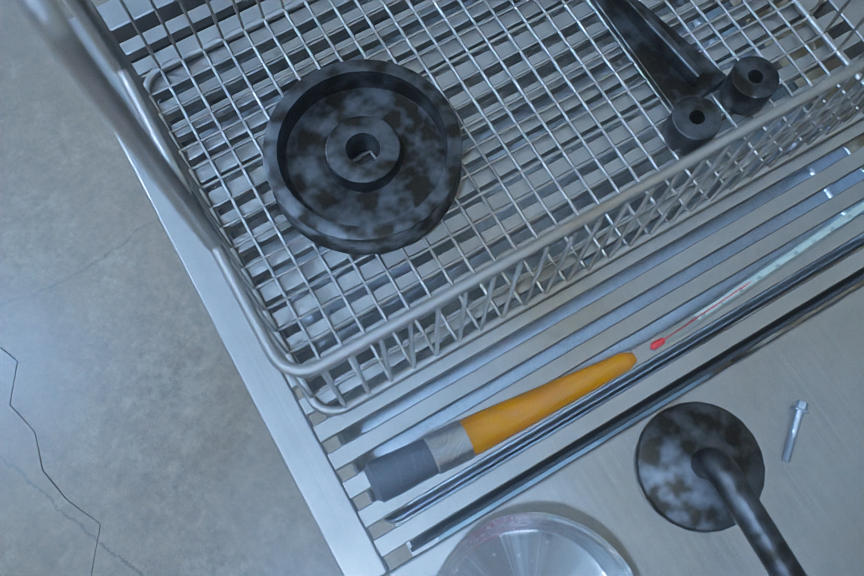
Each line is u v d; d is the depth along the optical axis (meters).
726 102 0.684
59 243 1.594
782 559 0.531
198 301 1.560
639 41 0.699
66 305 1.557
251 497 1.454
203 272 0.651
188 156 0.682
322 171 0.659
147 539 1.433
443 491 0.664
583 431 0.616
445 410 0.740
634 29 0.703
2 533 1.436
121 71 0.520
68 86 1.695
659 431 0.596
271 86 0.702
